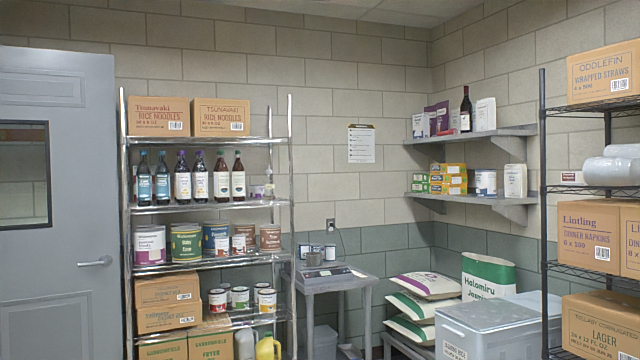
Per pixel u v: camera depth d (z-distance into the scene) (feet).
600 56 5.872
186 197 7.658
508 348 6.451
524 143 8.413
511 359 6.476
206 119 7.682
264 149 9.522
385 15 10.025
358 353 9.328
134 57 8.531
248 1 9.007
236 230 8.807
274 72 9.590
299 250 9.284
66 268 6.887
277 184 9.640
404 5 9.427
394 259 10.780
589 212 5.805
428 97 11.111
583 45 7.297
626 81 5.582
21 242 6.616
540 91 6.330
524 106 8.462
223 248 7.934
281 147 9.666
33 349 6.689
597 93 5.922
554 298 7.635
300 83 9.819
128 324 7.146
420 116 10.417
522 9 8.442
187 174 7.674
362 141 10.413
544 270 6.353
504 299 7.641
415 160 10.982
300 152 9.834
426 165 11.108
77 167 6.946
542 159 6.336
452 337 6.782
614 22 6.808
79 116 6.954
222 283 9.048
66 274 6.887
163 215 8.758
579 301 6.147
